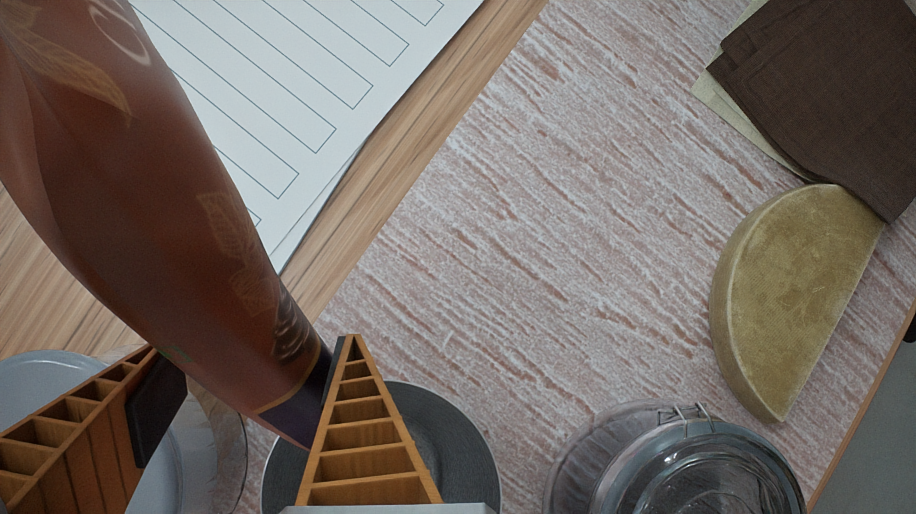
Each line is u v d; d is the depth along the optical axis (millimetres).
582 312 408
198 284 100
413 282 399
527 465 395
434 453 381
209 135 392
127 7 85
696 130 428
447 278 402
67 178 66
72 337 376
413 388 314
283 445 310
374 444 127
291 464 330
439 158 409
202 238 93
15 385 250
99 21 72
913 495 1410
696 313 416
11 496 105
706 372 412
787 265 395
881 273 433
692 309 416
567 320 407
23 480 103
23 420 123
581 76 424
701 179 425
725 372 401
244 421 382
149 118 73
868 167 422
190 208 87
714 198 425
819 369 421
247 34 401
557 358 404
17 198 75
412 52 410
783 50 428
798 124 426
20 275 376
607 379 405
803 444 414
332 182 398
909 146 426
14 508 95
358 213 401
